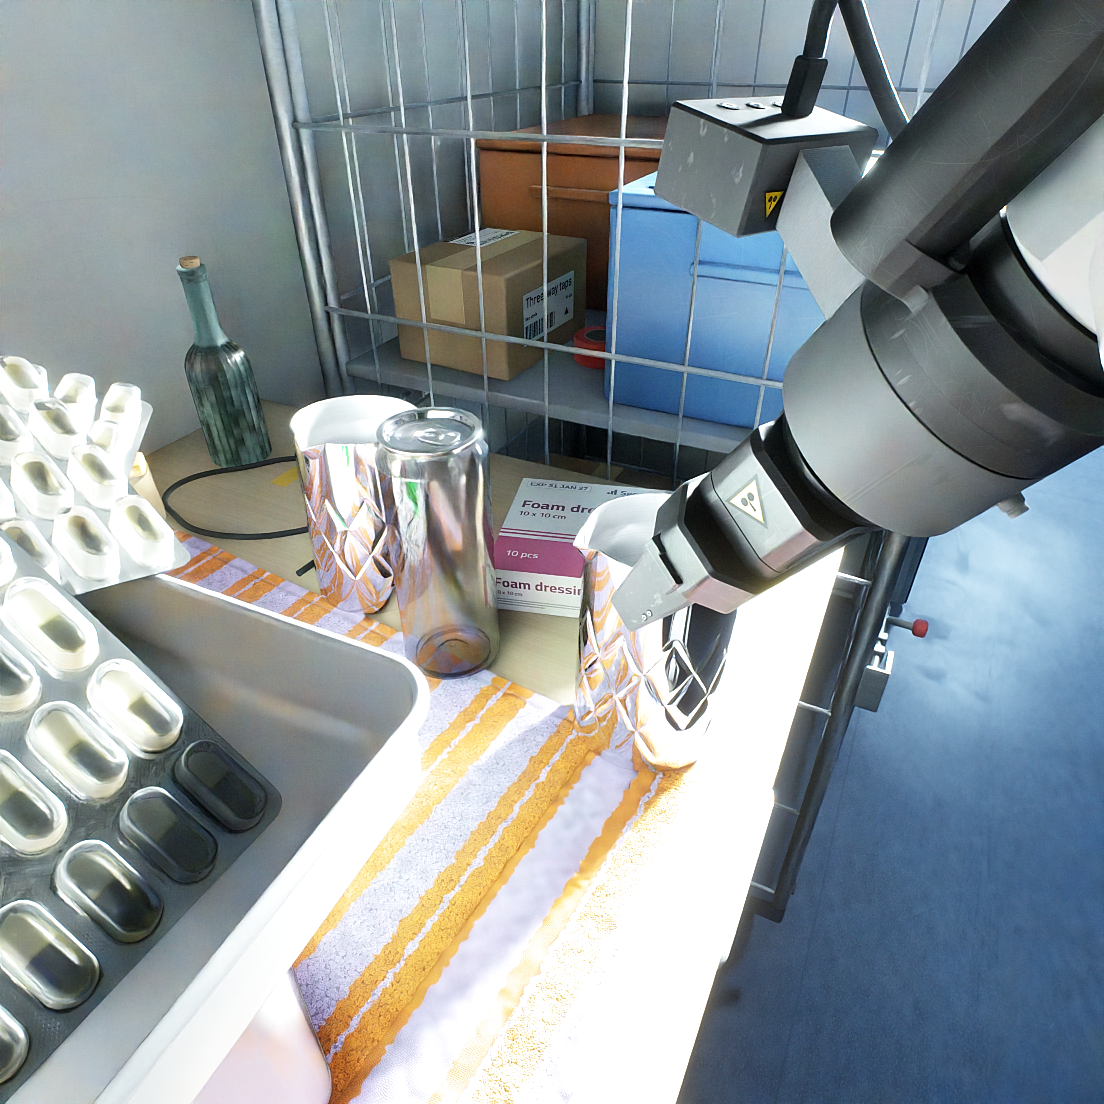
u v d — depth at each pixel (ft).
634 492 2.064
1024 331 0.655
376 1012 1.085
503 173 3.390
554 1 4.162
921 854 4.385
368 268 3.356
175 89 2.331
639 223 2.296
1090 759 4.936
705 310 2.350
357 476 1.607
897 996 3.742
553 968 1.135
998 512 7.432
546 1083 1.010
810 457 0.837
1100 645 5.838
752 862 1.562
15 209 2.014
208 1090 0.799
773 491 0.901
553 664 1.694
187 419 2.694
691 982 1.129
